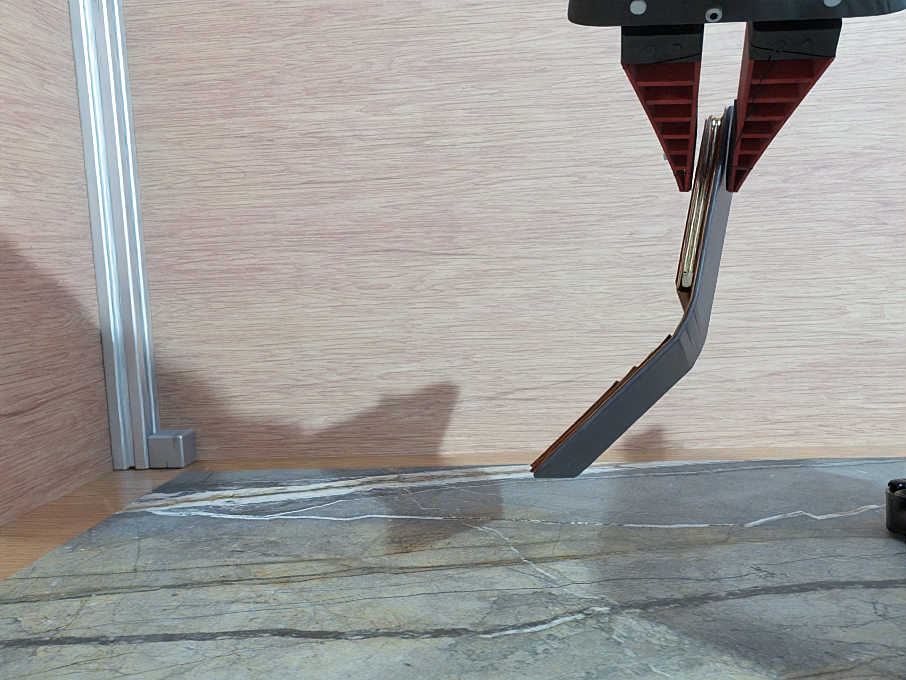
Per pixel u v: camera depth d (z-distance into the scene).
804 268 0.679
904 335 0.676
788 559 0.449
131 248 0.714
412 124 0.702
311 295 0.726
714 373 0.696
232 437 0.747
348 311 0.724
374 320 0.722
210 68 0.716
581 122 0.687
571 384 0.709
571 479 0.621
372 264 0.718
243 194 0.724
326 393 0.734
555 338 0.707
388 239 0.714
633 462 0.660
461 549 0.487
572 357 0.707
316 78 0.707
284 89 0.711
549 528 0.516
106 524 0.571
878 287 0.675
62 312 0.667
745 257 0.683
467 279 0.710
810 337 0.684
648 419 0.705
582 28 0.679
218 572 0.472
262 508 0.588
